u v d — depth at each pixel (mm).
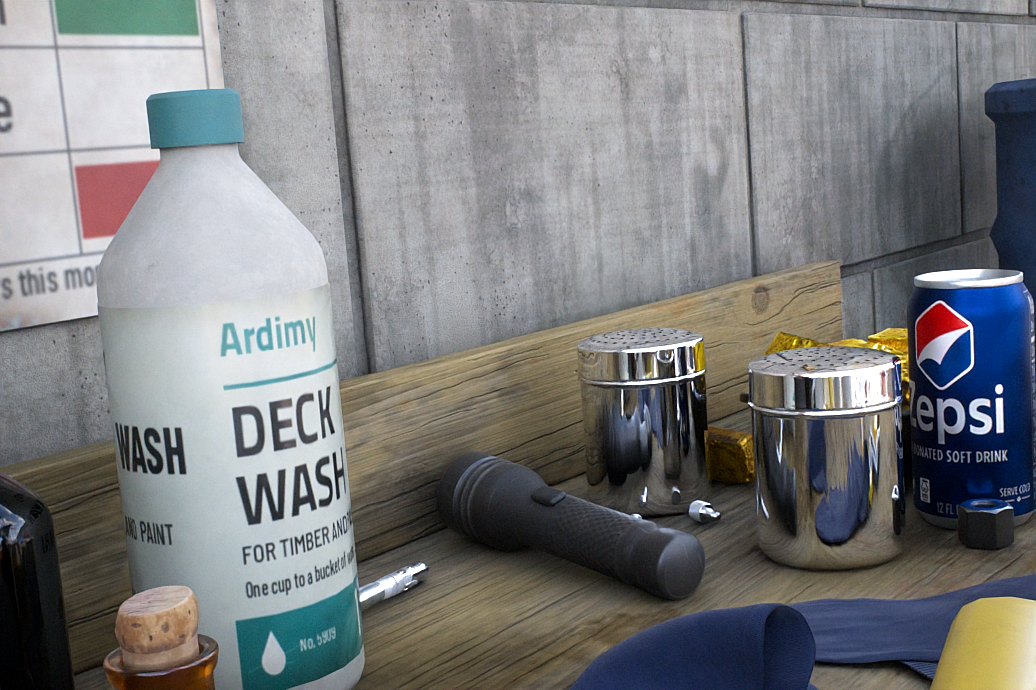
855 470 629
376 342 794
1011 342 665
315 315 504
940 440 681
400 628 610
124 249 489
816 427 628
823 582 626
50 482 570
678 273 1043
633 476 748
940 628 539
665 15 1018
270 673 499
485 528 700
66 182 629
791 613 494
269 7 725
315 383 503
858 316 1289
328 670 513
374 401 715
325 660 512
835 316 1126
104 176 645
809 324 1091
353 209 783
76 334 641
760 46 1128
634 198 994
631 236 993
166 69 670
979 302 663
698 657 501
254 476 489
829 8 1232
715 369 981
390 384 724
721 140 1086
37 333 626
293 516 498
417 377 740
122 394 494
